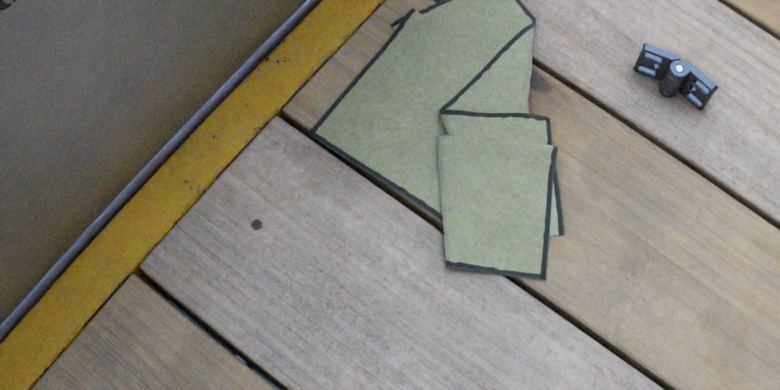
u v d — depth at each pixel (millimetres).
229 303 780
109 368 752
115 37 608
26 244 699
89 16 558
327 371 758
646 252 813
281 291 786
